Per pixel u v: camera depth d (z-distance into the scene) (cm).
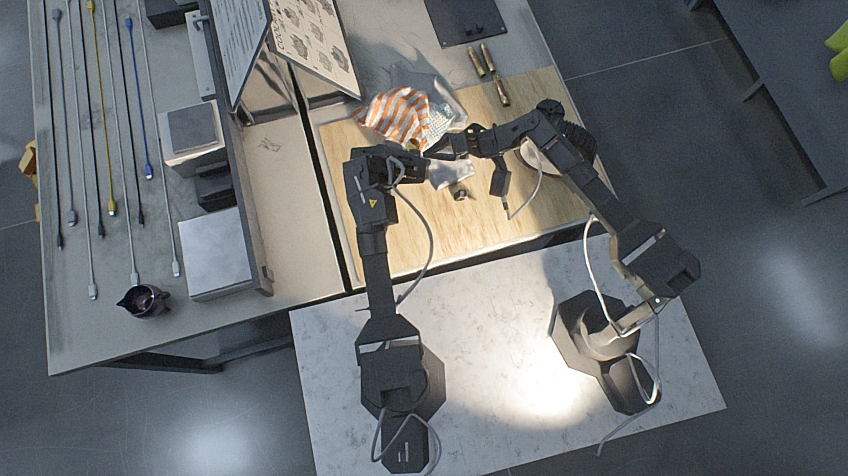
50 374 112.5
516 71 135.9
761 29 209.1
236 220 117.1
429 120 128.2
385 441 106.2
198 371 177.8
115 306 117.1
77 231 123.2
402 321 69.5
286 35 113.5
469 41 138.9
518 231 121.1
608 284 117.0
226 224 116.8
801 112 201.7
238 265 113.6
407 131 126.1
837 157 192.0
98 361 113.2
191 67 138.0
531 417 108.0
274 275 118.9
